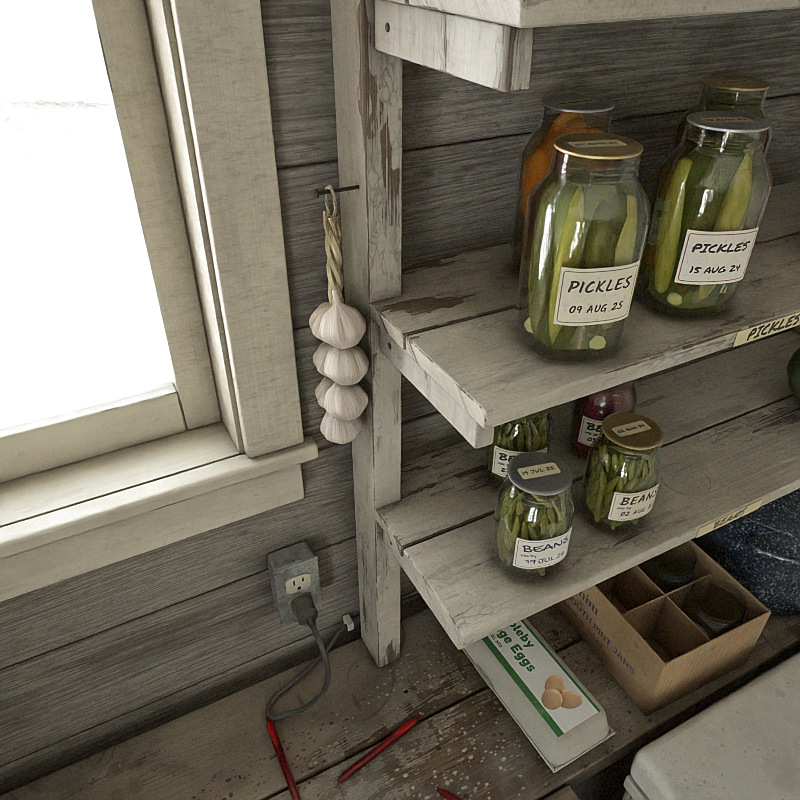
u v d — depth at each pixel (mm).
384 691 1003
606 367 584
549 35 725
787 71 918
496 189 795
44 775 949
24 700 861
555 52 739
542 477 700
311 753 928
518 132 779
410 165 727
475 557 779
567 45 741
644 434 758
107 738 970
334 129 669
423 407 925
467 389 556
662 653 1052
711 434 965
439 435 968
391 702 989
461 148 745
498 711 978
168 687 974
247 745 937
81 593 816
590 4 391
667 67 820
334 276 661
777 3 455
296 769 911
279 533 919
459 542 797
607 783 1755
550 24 386
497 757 925
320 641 896
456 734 951
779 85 924
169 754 926
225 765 915
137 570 838
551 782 899
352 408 709
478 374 574
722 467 907
